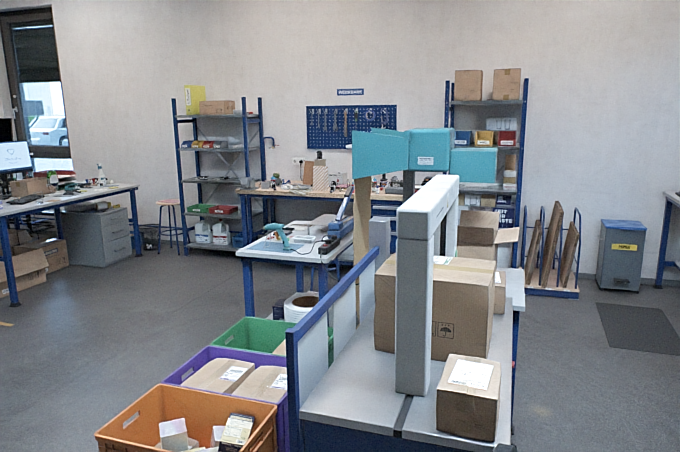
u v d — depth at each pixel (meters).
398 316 1.553
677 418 2.804
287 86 5.612
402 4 5.053
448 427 1.406
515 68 4.469
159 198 6.469
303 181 5.489
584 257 5.027
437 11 4.966
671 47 4.434
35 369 3.433
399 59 5.175
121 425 2.112
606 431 2.701
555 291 4.571
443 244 2.185
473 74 4.585
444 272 1.831
